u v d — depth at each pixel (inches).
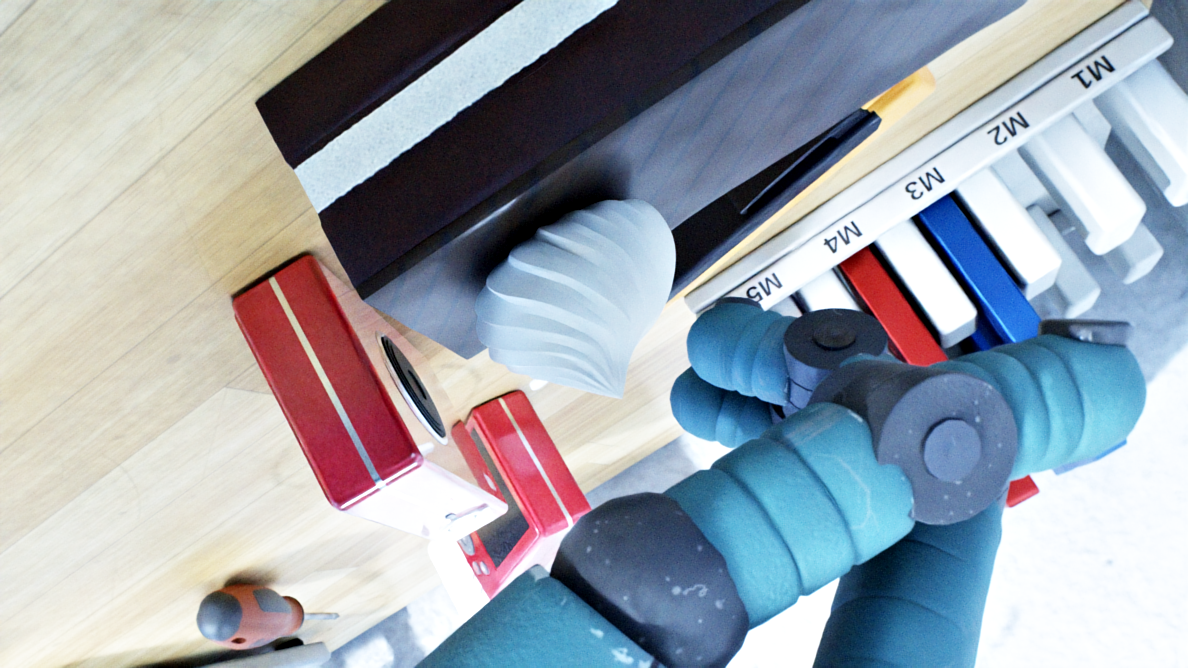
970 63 13.01
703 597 3.82
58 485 11.20
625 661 3.73
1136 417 4.16
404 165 6.87
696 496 4.02
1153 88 13.93
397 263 6.79
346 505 8.85
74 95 6.46
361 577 22.23
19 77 6.13
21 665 16.20
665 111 6.52
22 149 6.65
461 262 7.02
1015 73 14.10
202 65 6.75
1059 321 4.29
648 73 6.41
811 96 7.35
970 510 4.03
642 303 7.00
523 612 3.90
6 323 8.20
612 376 7.12
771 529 3.91
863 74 7.44
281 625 18.16
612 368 7.13
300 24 6.85
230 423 11.90
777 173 11.74
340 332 9.09
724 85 6.59
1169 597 21.32
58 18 5.89
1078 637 21.94
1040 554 22.33
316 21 6.90
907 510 3.98
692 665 3.85
